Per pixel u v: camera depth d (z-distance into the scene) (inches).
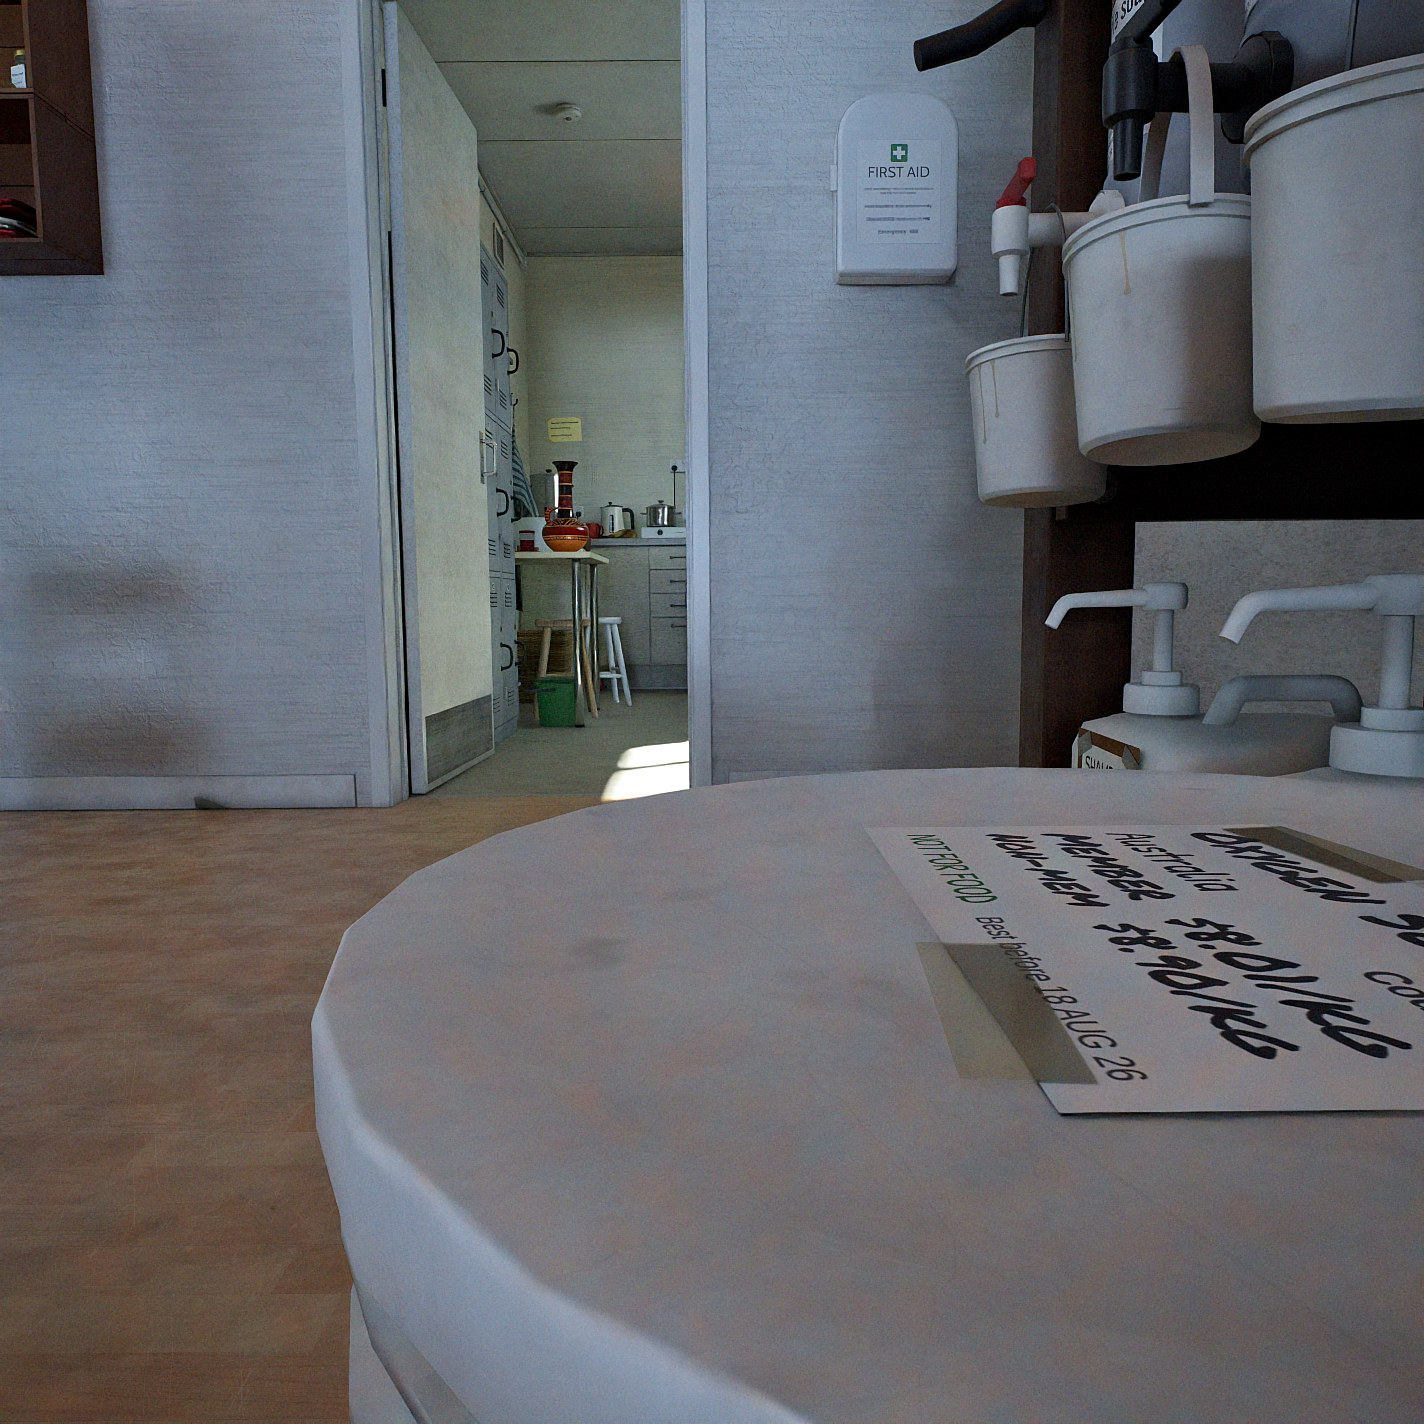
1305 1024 5.65
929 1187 4.18
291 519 109.06
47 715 111.03
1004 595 110.07
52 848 94.34
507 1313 3.45
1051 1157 4.39
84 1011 56.49
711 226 106.26
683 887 8.55
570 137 199.29
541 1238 3.59
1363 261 16.25
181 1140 42.83
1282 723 35.74
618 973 6.59
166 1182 39.73
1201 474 41.64
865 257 102.28
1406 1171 4.26
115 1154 41.78
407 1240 4.04
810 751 111.66
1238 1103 4.78
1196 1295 3.52
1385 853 9.49
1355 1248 3.76
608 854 9.67
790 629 110.36
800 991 6.27
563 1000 6.16
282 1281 33.88
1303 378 17.27
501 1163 4.08
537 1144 4.22
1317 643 63.18
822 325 107.26
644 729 177.40
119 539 109.21
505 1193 3.87
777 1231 3.62
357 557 109.47
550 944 7.16
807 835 10.39
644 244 259.63
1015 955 6.74
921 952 6.94
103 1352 30.73
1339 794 11.54
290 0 103.99
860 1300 3.26
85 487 108.67
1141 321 24.70
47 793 111.31
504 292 166.01
